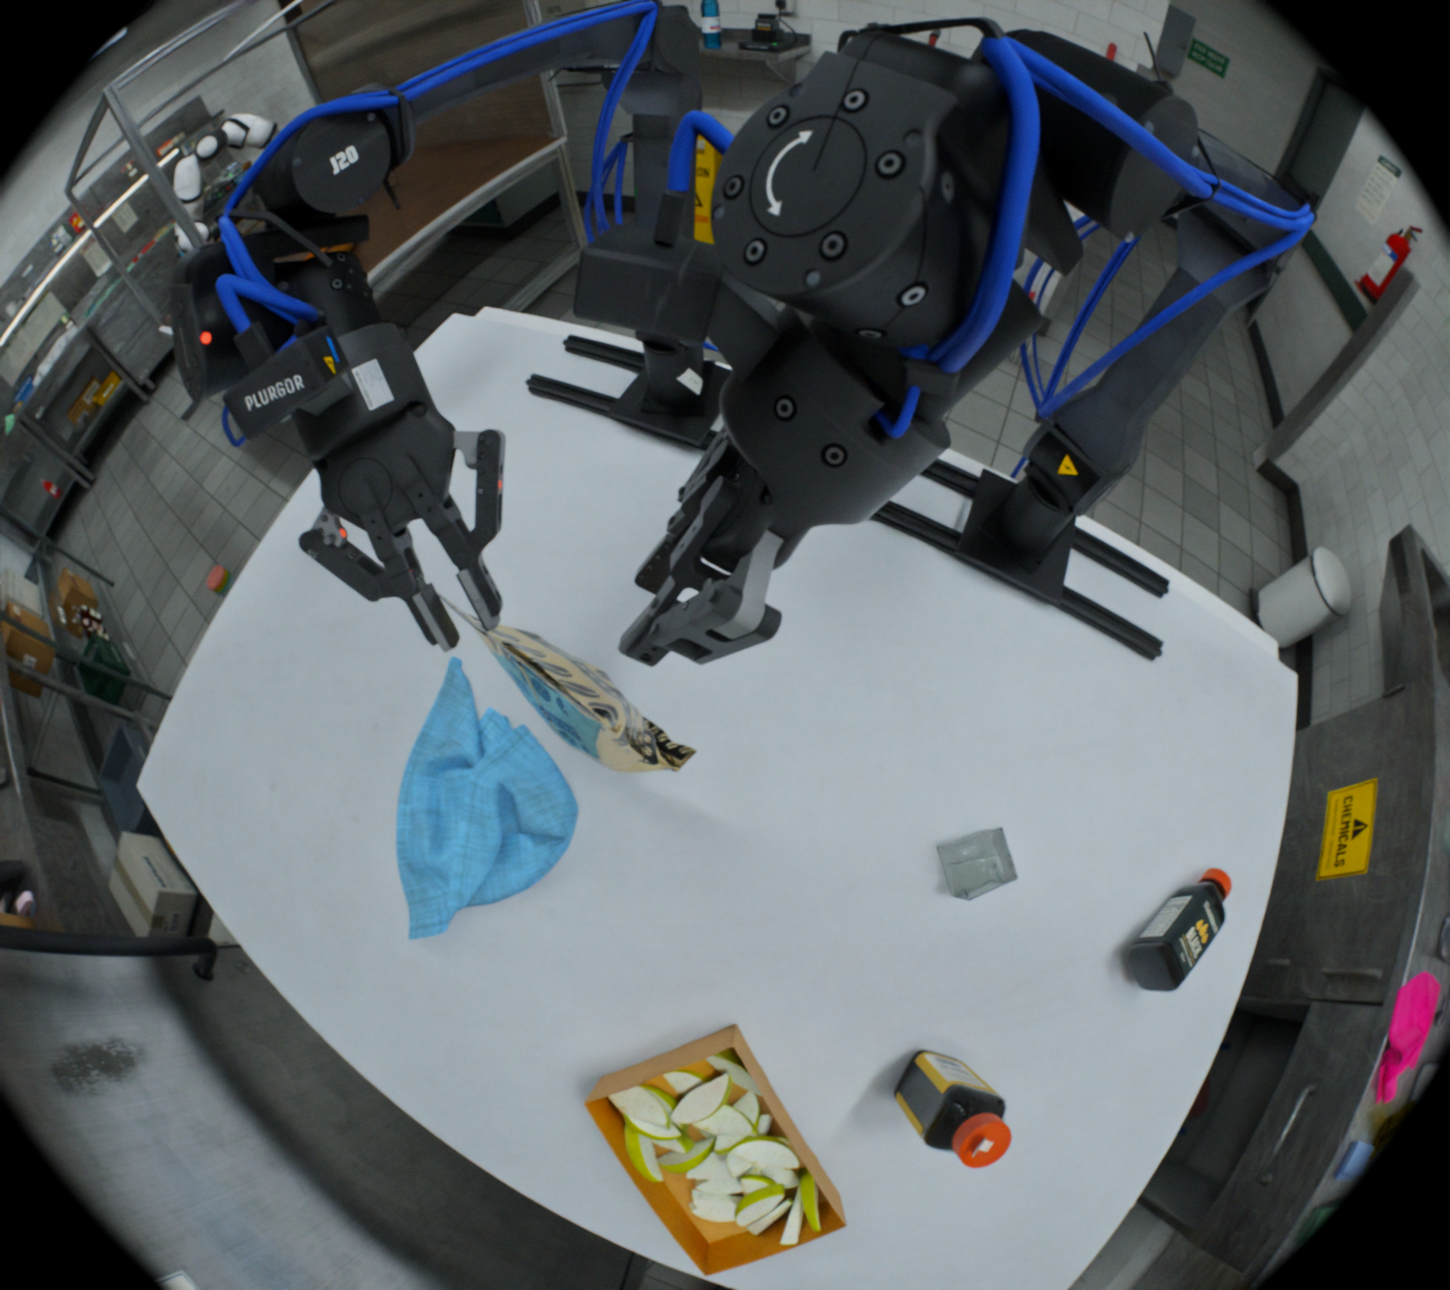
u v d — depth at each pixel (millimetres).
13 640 809
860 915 445
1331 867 564
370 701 543
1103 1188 293
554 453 645
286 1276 138
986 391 1776
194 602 1682
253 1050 395
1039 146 97
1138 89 64
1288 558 1470
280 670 565
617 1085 363
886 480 170
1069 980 400
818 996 421
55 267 1155
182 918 987
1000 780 478
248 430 156
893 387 150
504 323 757
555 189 2353
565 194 1655
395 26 1010
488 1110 386
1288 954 573
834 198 88
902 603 548
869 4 995
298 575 613
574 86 1725
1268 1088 587
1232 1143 566
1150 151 69
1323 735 734
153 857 1004
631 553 587
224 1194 178
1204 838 429
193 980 412
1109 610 510
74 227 1124
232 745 532
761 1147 335
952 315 112
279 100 1948
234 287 133
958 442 1691
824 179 88
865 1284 288
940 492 595
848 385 146
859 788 486
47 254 1086
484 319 767
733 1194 348
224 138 758
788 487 174
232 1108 288
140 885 906
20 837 446
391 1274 217
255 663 571
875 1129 367
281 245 164
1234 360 1901
